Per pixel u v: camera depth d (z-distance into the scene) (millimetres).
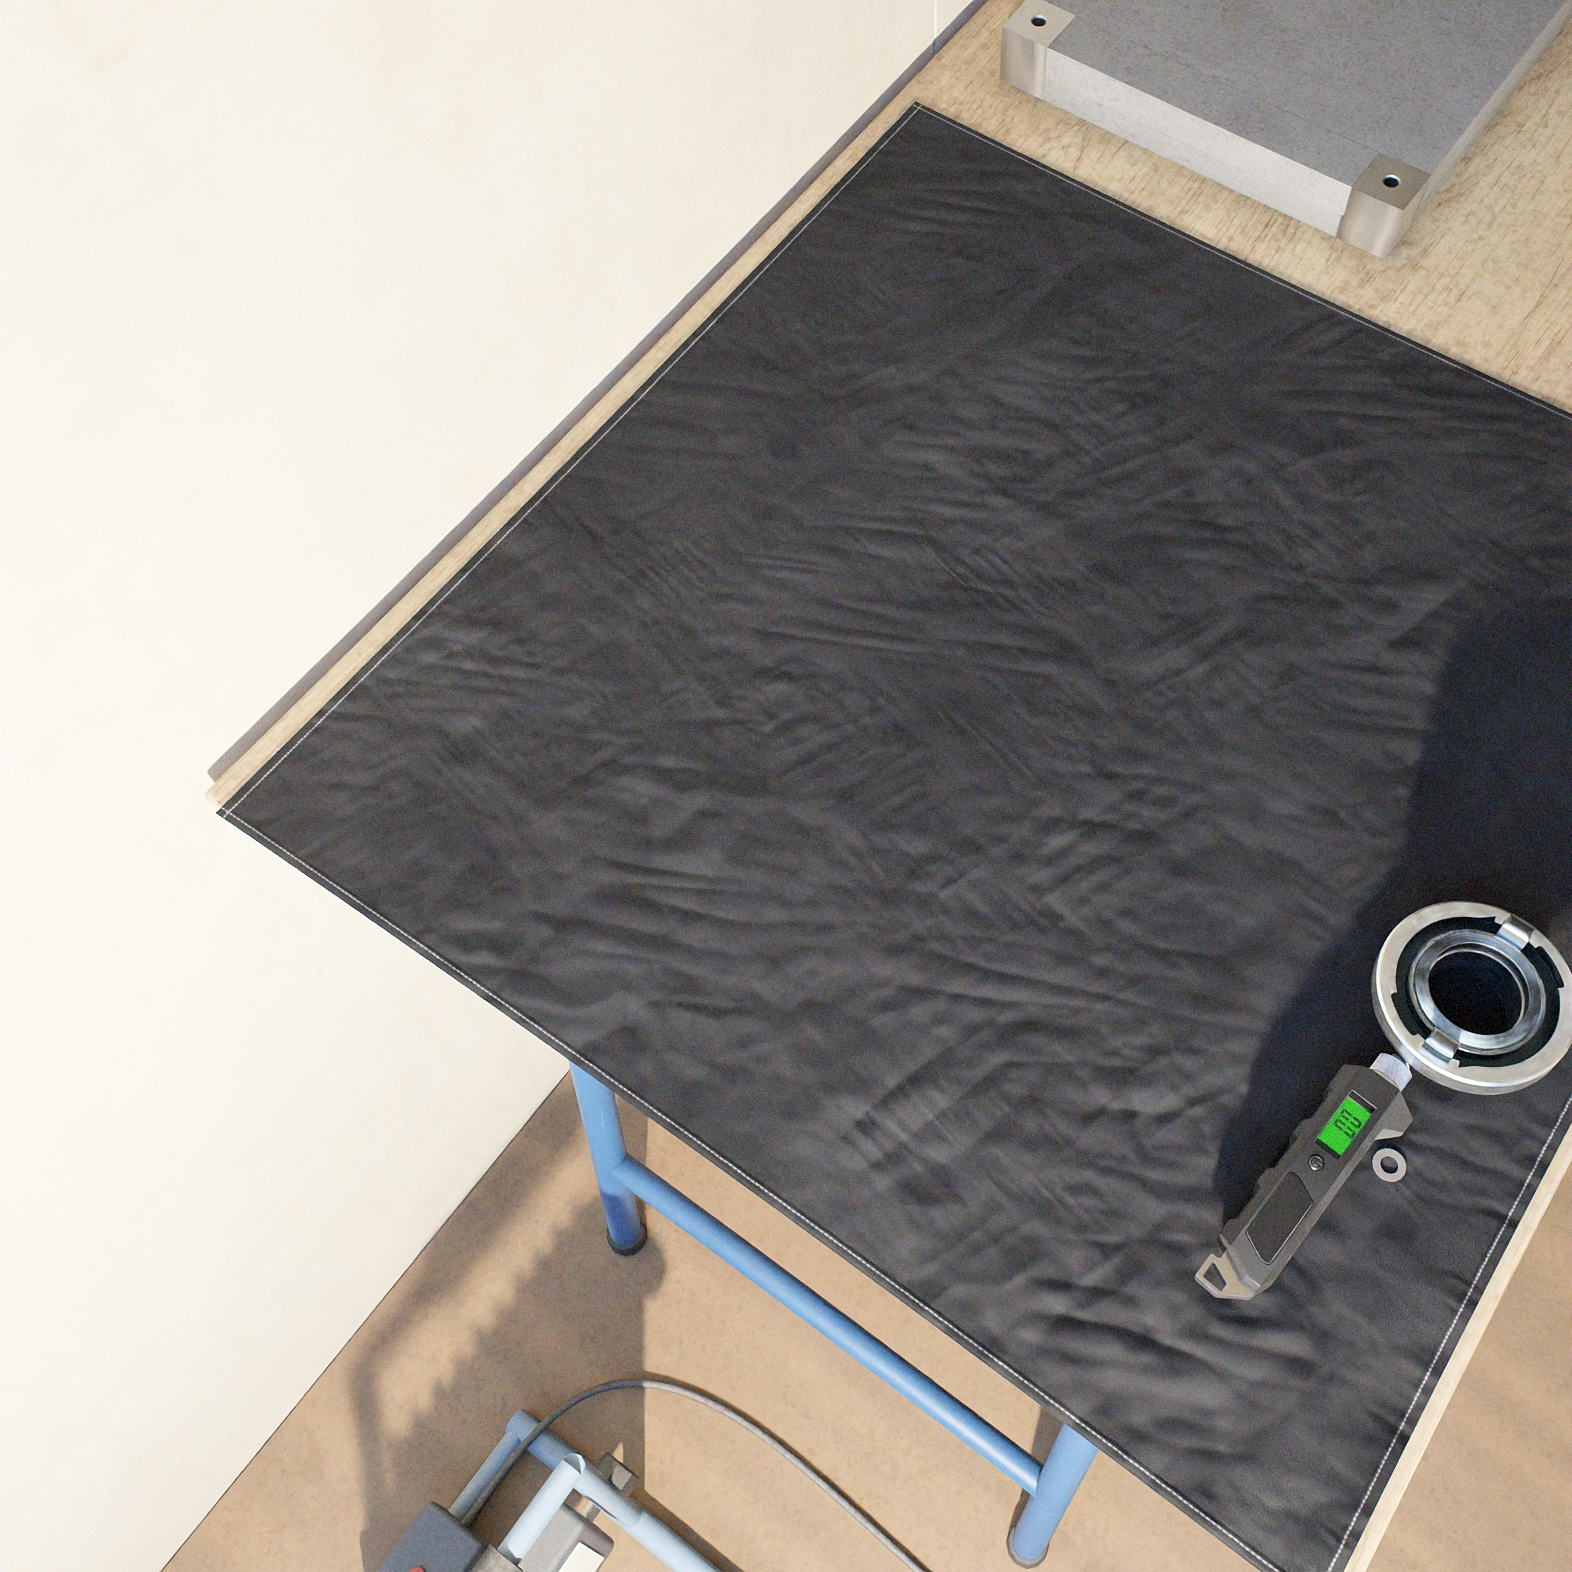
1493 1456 1593
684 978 965
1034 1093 932
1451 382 1157
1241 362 1168
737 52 1117
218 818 1070
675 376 1168
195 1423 1473
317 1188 1435
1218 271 1206
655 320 1191
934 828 1007
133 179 787
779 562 1096
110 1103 1133
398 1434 1611
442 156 939
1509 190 1237
